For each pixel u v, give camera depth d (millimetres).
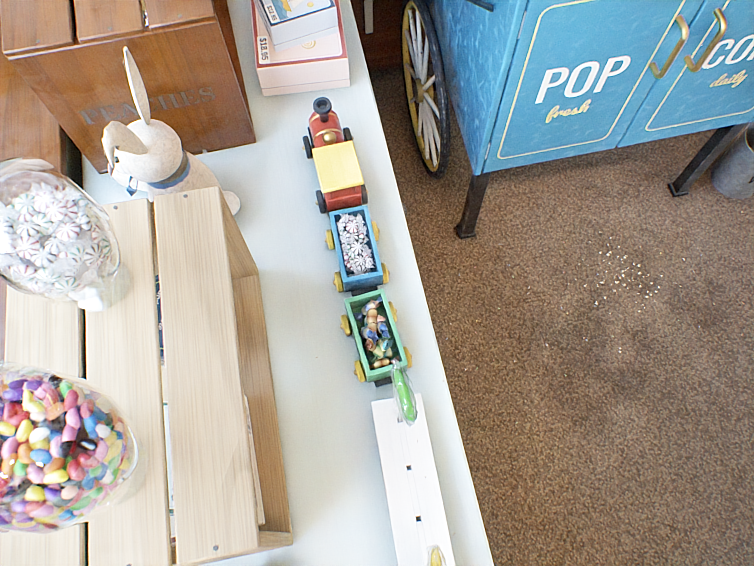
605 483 1354
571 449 1381
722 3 970
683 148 1664
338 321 947
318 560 825
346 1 1180
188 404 652
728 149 1560
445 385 910
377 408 852
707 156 1448
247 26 1160
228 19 1153
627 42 1005
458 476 863
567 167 1646
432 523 798
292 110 1090
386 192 1029
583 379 1438
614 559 1299
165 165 827
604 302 1507
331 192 954
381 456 829
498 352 1463
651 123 1249
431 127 1444
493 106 1086
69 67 829
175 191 878
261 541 616
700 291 1515
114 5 813
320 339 937
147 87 892
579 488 1351
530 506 1338
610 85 1102
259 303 948
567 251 1557
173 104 934
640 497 1343
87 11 809
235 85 930
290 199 1025
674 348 1463
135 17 805
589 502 1340
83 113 908
